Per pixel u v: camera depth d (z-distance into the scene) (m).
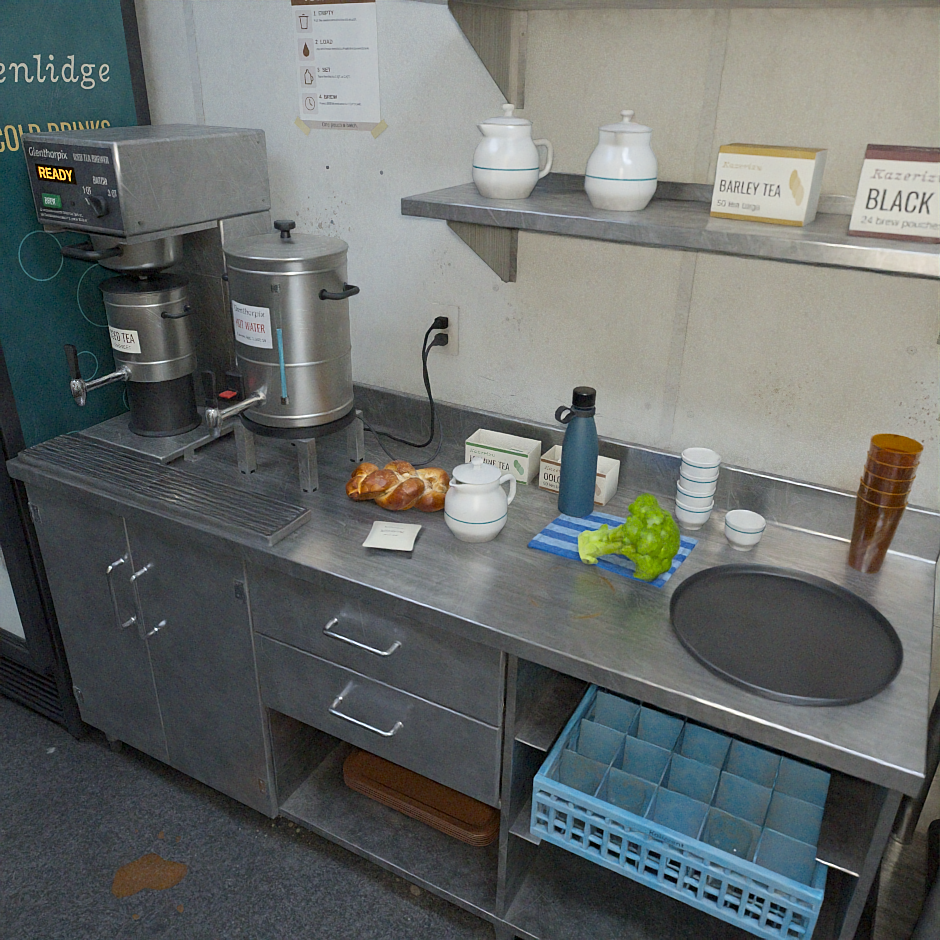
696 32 1.424
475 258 1.790
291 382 1.645
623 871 1.489
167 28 1.944
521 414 1.885
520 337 1.811
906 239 1.203
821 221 1.344
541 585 1.447
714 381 1.642
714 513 1.694
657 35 1.454
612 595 1.425
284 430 1.683
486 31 1.456
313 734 1.986
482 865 1.799
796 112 1.398
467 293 1.832
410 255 1.865
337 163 1.864
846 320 1.484
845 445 1.569
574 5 1.391
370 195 1.855
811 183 1.265
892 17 1.287
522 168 1.460
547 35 1.543
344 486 1.767
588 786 1.600
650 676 1.238
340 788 1.981
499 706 1.427
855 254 1.168
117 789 2.152
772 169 1.287
